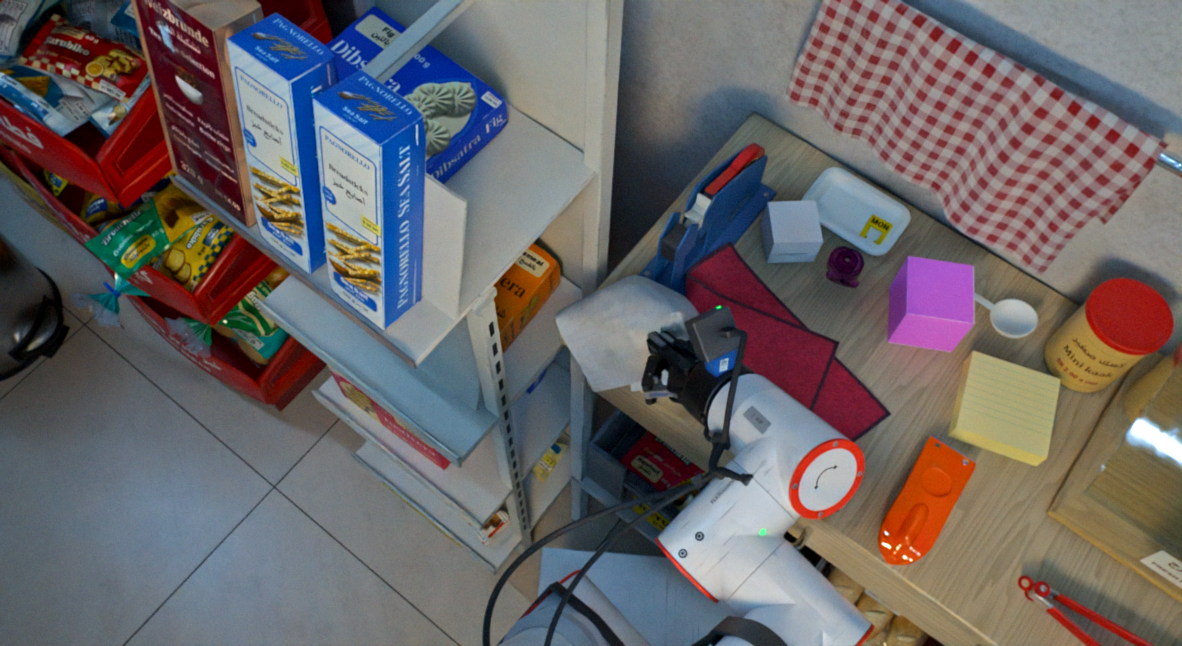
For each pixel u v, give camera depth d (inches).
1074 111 36.38
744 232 48.90
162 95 36.60
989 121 39.54
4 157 87.54
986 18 39.26
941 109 40.23
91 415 81.54
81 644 73.47
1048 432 43.24
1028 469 43.68
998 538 42.30
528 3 36.03
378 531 77.36
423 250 35.94
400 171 31.29
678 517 34.90
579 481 67.00
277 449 80.31
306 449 80.32
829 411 44.52
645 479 65.40
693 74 53.87
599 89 36.21
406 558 76.43
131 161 51.58
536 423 61.71
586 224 45.06
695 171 60.72
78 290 86.73
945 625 43.89
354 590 75.33
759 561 33.13
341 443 80.57
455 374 47.88
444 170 39.82
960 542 42.22
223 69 32.87
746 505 33.60
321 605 74.82
